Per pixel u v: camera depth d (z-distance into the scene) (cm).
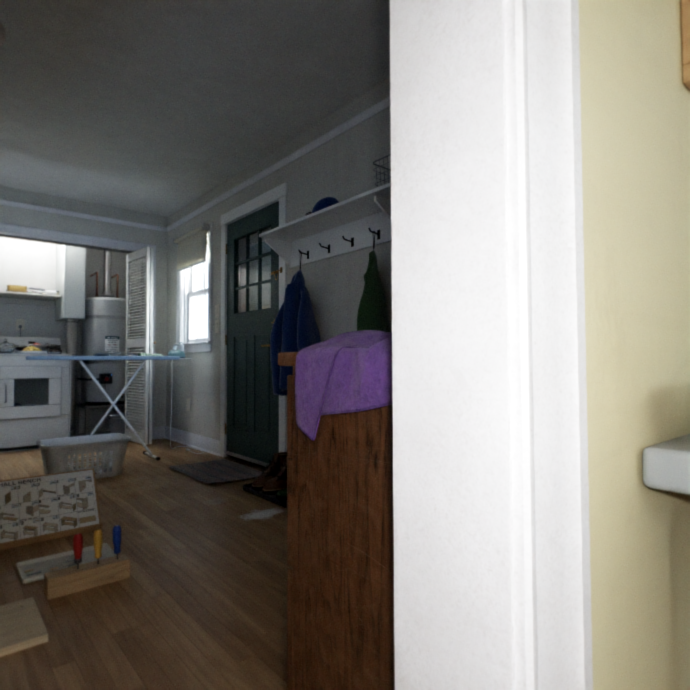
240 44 247.8
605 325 49.8
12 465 394.2
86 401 535.9
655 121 61.0
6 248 527.3
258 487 310.8
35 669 132.6
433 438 43.6
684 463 50.1
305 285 336.5
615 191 52.4
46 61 261.1
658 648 56.5
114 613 162.0
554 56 41.2
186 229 500.9
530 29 39.5
